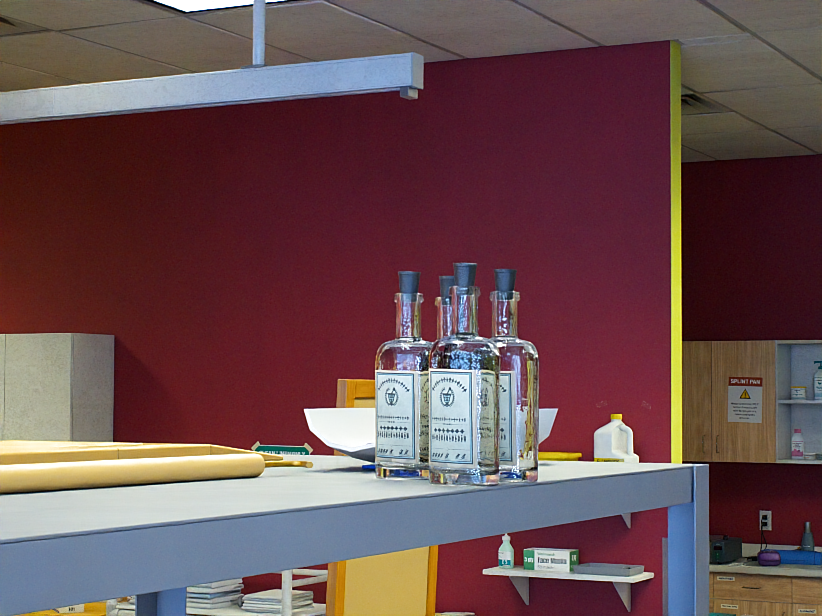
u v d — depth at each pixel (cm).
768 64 744.2
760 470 1028.6
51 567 68.9
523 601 713.4
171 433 796.8
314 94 519.2
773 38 689.8
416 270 742.9
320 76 516.9
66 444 135.0
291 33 685.0
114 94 551.4
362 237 755.7
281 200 775.4
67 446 131.6
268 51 721.2
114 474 102.8
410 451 113.5
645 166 697.8
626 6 634.4
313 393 763.4
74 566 70.1
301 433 765.2
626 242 700.0
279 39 696.6
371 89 510.2
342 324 758.3
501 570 694.2
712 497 1041.2
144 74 774.0
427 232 741.3
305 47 712.4
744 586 974.3
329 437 128.5
